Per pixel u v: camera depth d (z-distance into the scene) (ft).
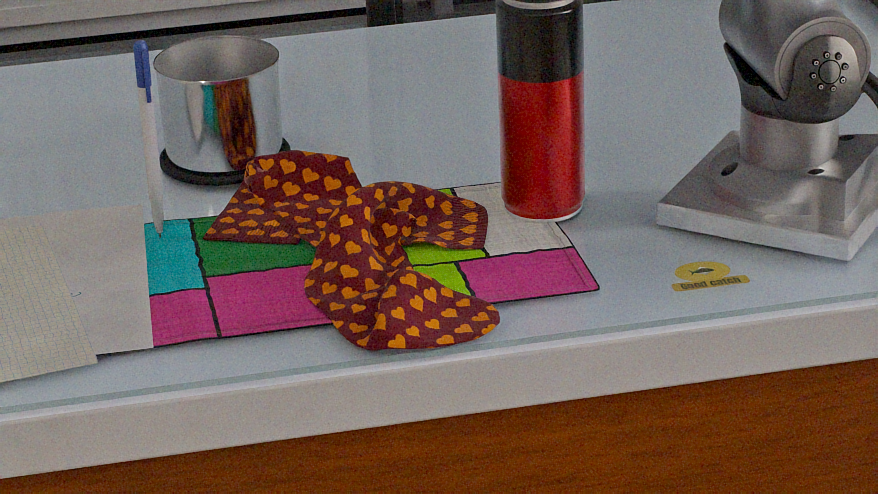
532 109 4.521
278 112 4.958
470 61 5.591
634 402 4.362
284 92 5.449
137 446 4.108
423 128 5.203
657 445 4.420
